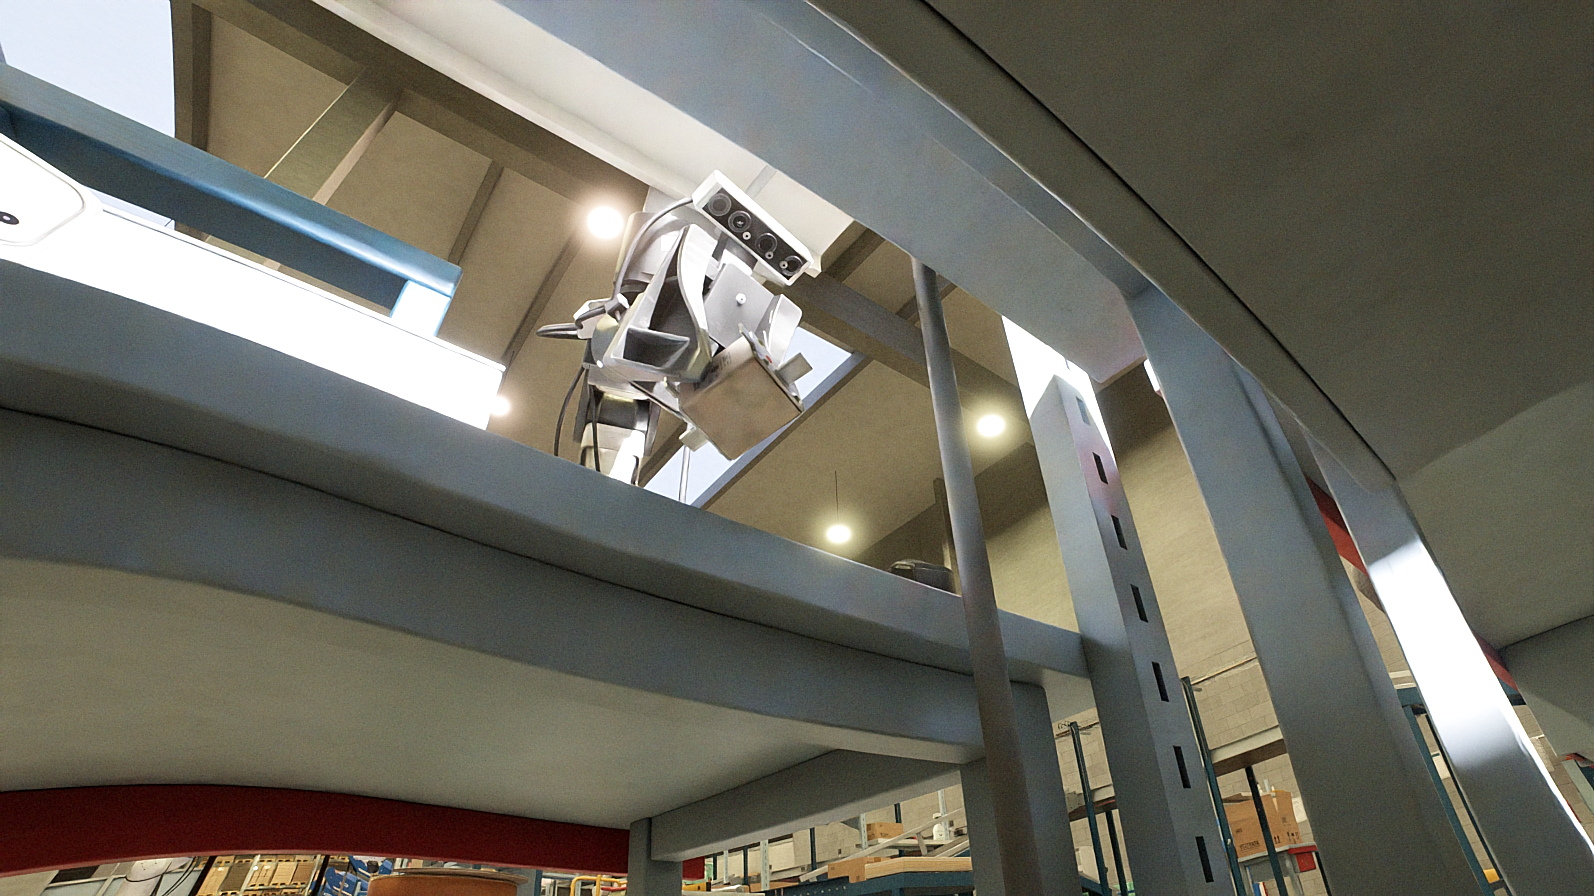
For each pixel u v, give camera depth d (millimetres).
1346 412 204
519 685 246
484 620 228
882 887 3117
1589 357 194
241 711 364
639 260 508
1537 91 124
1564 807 324
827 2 105
